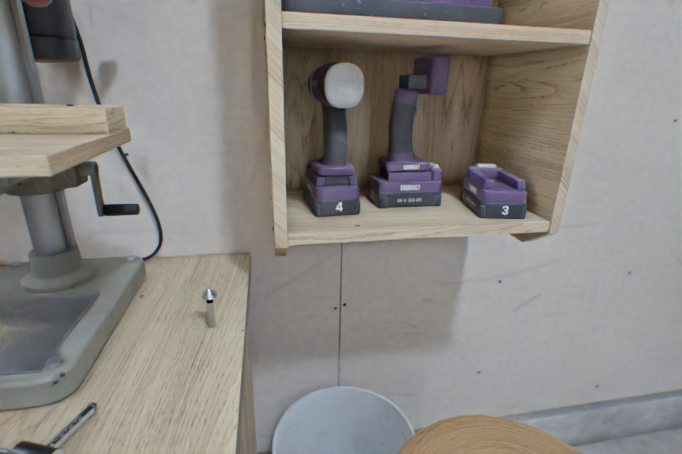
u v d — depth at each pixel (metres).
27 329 0.491
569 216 0.962
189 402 0.437
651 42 0.847
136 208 0.605
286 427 0.872
